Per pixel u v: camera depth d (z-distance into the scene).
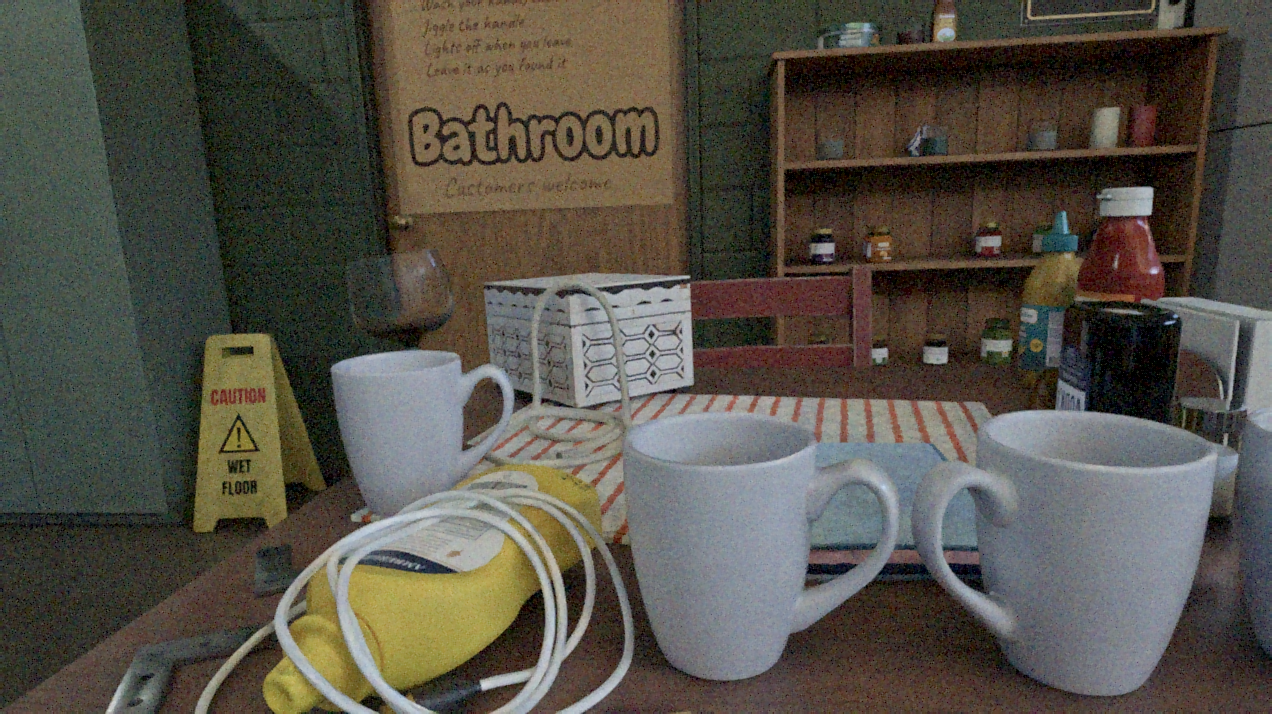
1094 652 0.296
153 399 2.397
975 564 0.405
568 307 0.739
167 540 2.393
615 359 0.775
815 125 2.450
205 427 2.463
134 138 2.336
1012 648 0.323
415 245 2.743
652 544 0.313
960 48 2.083
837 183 2.473
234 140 2.648
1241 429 0.456
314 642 0.293
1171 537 0.278
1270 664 0.325
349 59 2.556
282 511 2.454
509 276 2.734
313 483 2.778
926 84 2.386
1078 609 0.292
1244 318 0.520
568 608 0.393
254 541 0.492
